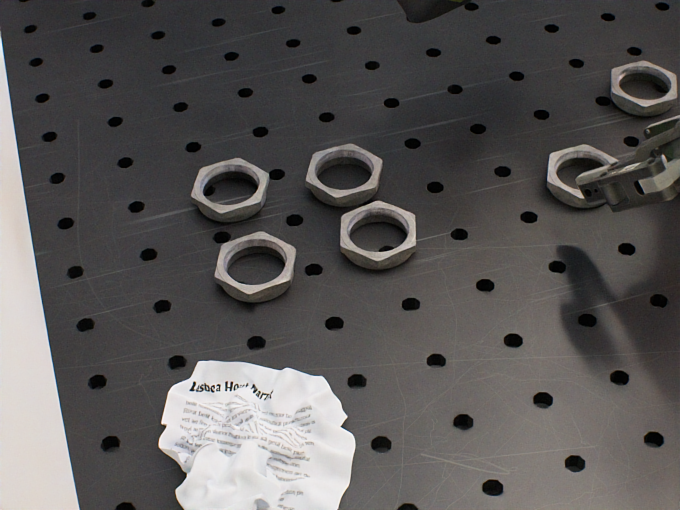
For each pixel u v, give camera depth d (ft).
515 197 2.886
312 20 3.401
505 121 3.075
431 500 2.325
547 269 2.724
